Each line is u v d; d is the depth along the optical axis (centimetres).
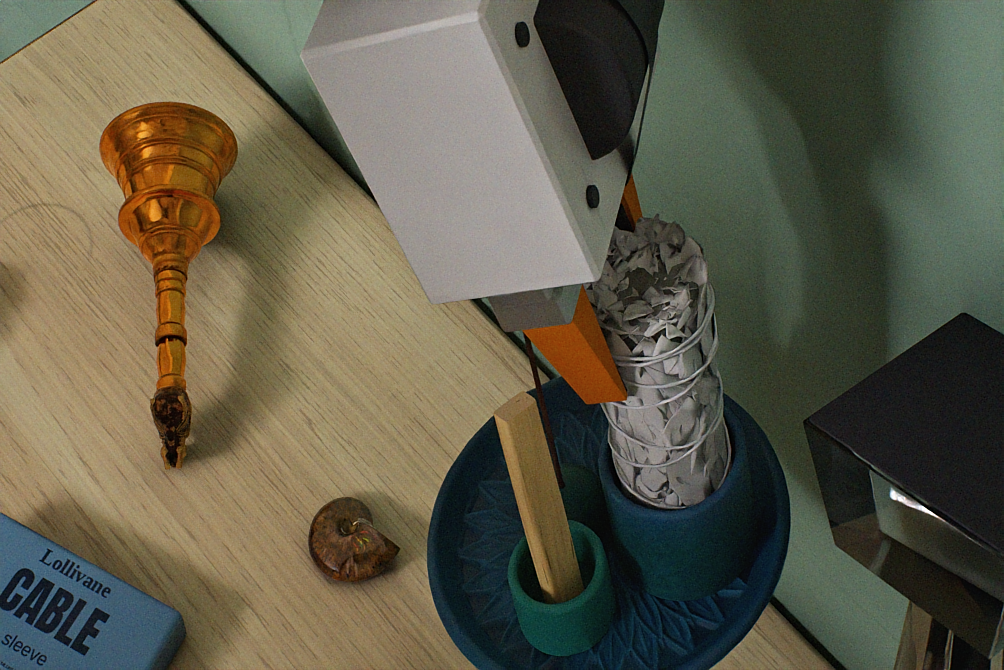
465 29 47.3
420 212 52.3
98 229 97.2
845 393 59.5
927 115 59.3
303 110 101.0
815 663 82.5
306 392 91.2
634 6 50.8
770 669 82.4
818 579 80.6
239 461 89.0
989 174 58.4
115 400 91.1
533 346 92.3
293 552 86.2
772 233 69.8
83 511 87.7
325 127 99.7
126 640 81.8
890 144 61.5
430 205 52.0
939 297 63.6
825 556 79.1
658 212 75.8
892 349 67.4
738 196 70.4
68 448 89.6
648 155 74.2
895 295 65.5
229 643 83.6
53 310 94.3
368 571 84.6
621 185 54.2
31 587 83.4
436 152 50.5
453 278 53.8
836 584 79.6
